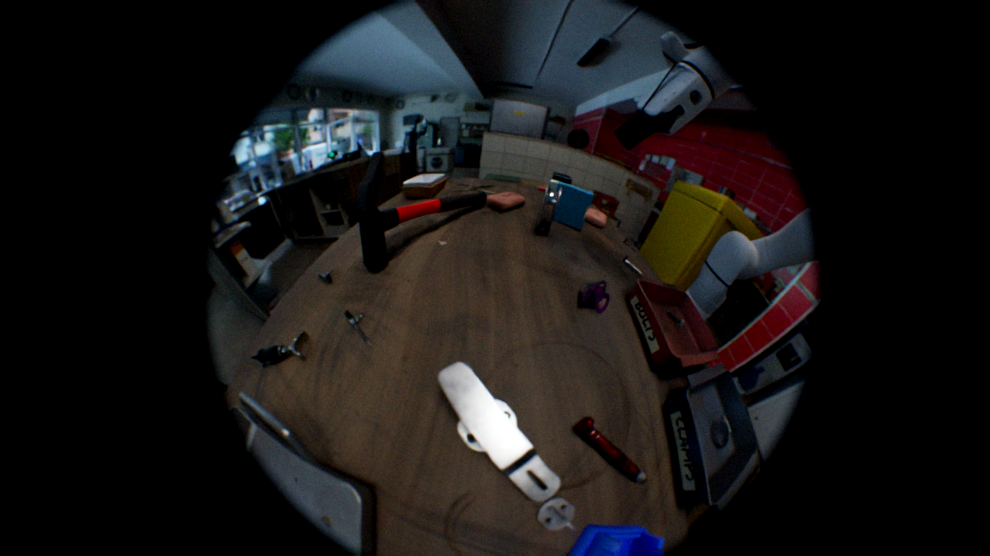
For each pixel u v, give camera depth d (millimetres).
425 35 660
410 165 2335
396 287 189
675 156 2213
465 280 215
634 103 1832
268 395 50
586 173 1772
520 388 135
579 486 75
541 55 1531
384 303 169
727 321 1248
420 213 236
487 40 1165
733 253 168
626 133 180
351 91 1861
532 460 85
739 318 1074
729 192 1176
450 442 94
